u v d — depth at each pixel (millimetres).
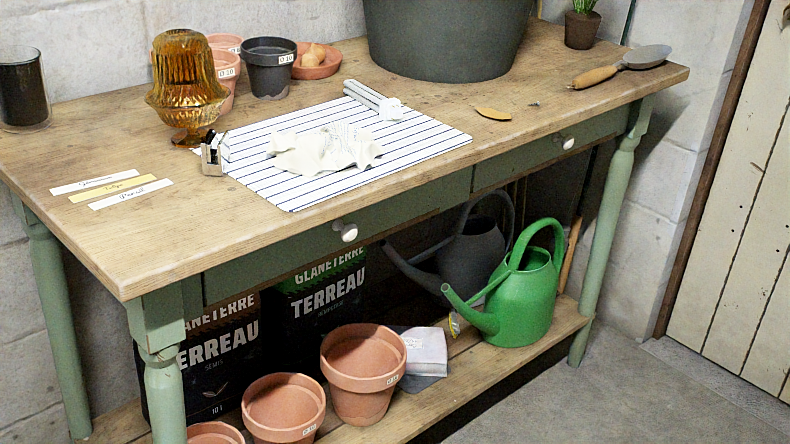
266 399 1569
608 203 1850
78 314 1562
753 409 2032
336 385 1567
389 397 1637
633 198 2092
